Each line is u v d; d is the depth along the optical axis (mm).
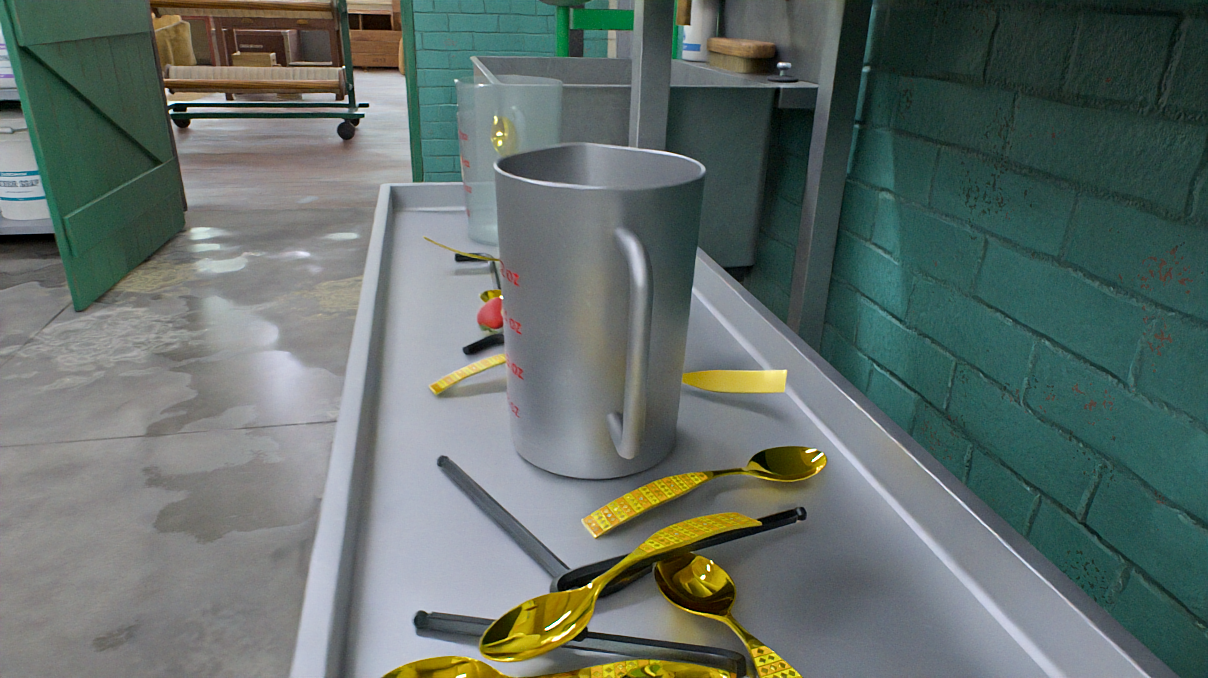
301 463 1744
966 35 850
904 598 366
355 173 4553
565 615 325
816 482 453
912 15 940
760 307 619
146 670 1205
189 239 3272
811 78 1150
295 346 2317
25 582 1375
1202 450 614
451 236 895
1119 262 678
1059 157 735
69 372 2123
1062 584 328
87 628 1280
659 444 456
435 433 492
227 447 1797
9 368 2135
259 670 1211
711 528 365
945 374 920
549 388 427
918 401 976
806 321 1153
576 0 1712
